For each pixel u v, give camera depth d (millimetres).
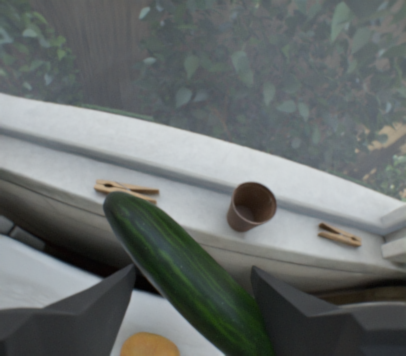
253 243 216
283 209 242
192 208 224
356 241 226
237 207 230
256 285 106
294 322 68
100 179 211
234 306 95
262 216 209
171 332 232
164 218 123
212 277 103
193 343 228
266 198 205
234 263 306
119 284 91
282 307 78
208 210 226
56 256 811
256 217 222
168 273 100
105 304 76
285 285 88
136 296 250
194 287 96
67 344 50
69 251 989
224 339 86
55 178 211
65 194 213
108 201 134
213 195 236
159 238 110
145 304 245
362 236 243
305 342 60
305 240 226
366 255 228
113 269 997
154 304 248
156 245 107
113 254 542
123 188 212
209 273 104
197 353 222
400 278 266
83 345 57
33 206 324
